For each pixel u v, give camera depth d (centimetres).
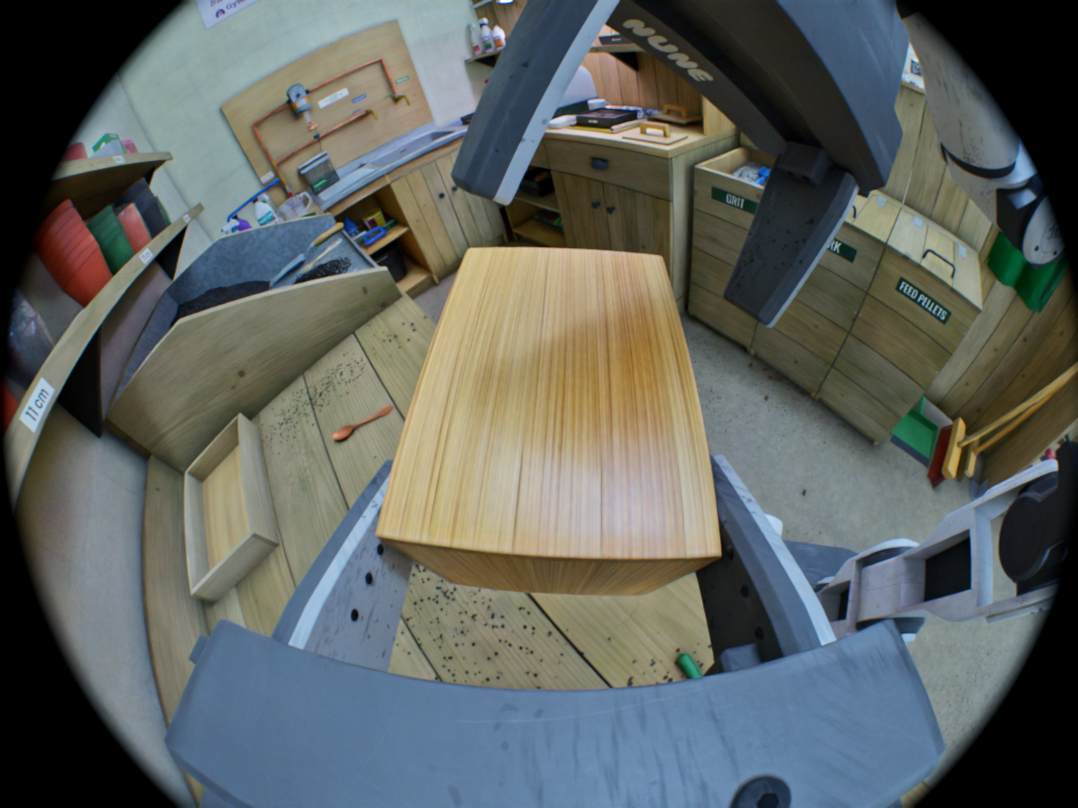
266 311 54.2
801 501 110.9
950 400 98.2
